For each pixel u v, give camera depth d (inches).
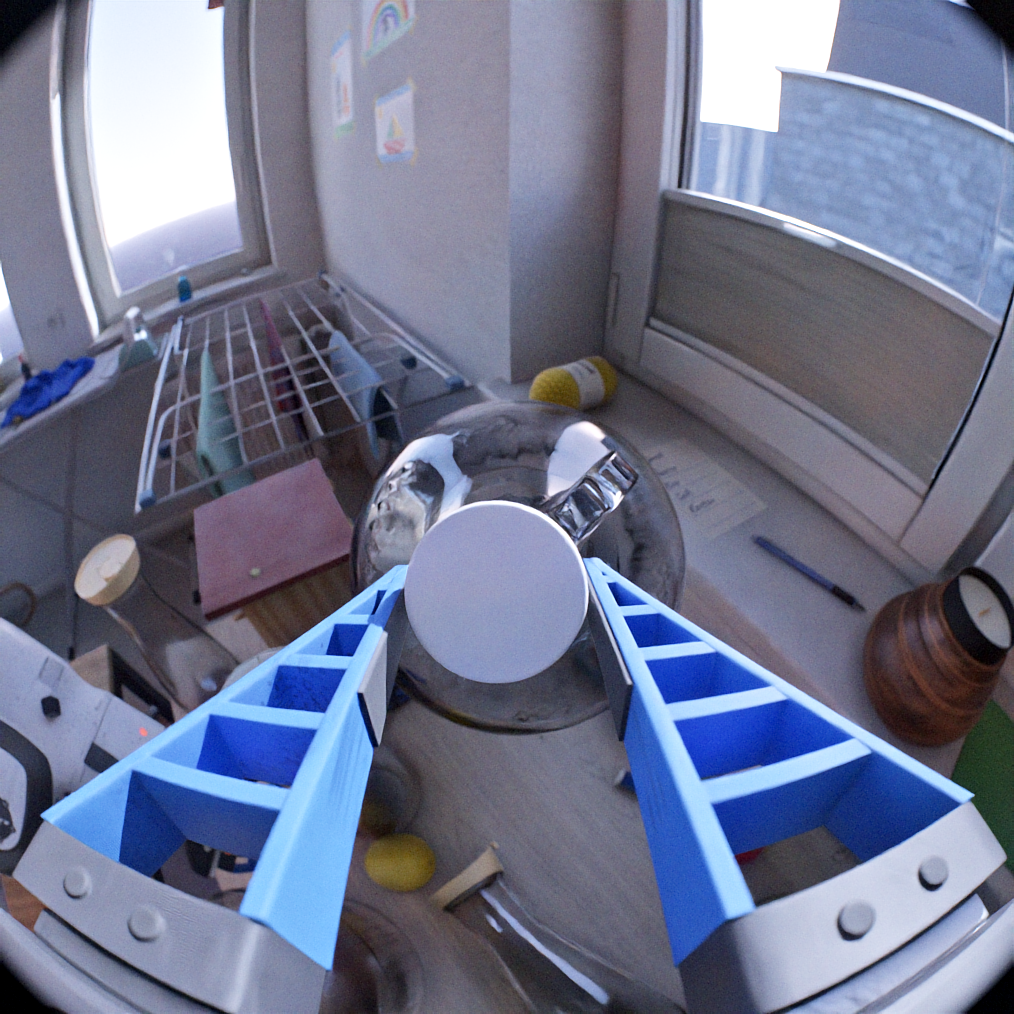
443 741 18.17
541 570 3.73
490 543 3.77
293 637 17.28
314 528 16.46
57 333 38.27
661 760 2.05
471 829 15.32
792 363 16.85
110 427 51.13
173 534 66.98
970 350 9.49
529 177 18.55
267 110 38.43
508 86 14.89
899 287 11.11
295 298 58.63
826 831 13.51
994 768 7.93
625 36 14.35
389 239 33.48
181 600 57.12
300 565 15.14
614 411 23.89
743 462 20.84
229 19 27.41
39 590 52.79
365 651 3.07
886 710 10.30
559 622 3.69
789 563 15.92
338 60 27.82
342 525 16.59
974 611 8.82
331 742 2.17
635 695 2.61
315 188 49.47
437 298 29.96
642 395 25.26
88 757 6.78
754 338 18.04
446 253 26.31
